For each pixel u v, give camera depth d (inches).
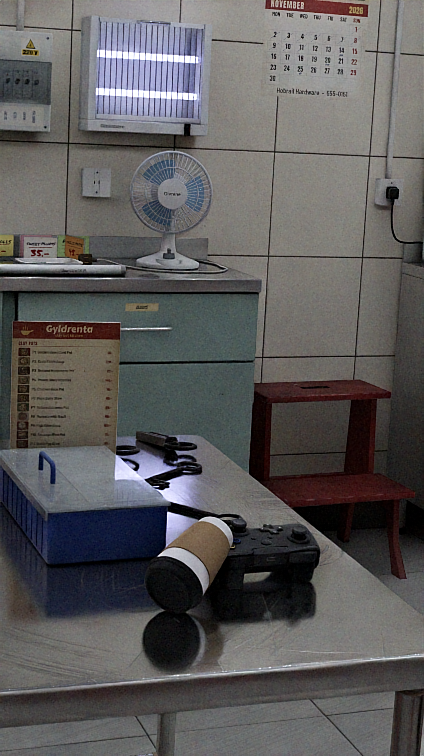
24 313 127.03
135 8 142.15
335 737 108.27
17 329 71.24
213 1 144.80
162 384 133.13
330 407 159.54
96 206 145.15
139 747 104.88
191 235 149.40
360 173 154.67
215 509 68.38
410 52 153.65
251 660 49.58
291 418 158.12
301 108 150.65
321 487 145.91
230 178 149.55
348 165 153.97
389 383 161.52
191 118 142.36
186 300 132.16
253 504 69.61
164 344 132.34
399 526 162.85
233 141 148.79
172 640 51.09
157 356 132.35
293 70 149.31
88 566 58.86
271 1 146.87
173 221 139.35
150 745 105.31
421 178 157.37
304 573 58.09
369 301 158.39
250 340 135.30
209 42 141.30
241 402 136.37
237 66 147.20
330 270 155.90
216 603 55.21
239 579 57.01
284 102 149.83
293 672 49.25
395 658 50.58
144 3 142.36
